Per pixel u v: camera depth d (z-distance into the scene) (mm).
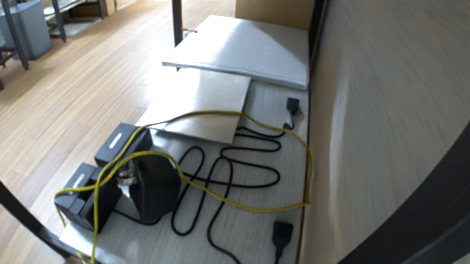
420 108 183
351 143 369
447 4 139
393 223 102
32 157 748
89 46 1402
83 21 1769
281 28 780
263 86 558
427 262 78
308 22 849
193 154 407
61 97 1007
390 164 226
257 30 750
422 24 184
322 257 364
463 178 61
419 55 191
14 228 551
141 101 992
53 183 682
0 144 779
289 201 350
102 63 1230
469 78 117
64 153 774
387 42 273
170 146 417
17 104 970
